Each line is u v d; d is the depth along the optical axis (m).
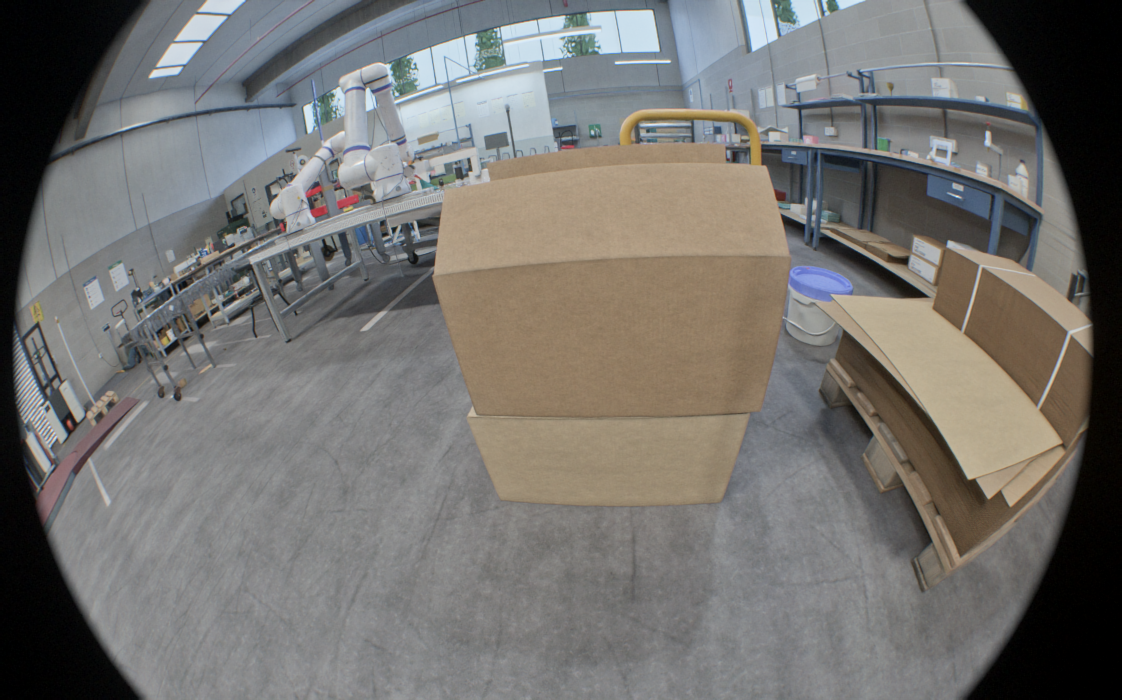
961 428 0.347
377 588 0.648
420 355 1.625
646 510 0.783
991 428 0.300
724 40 3.786
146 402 1.718
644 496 0.770
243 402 1.475
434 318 1.994
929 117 0.984
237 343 2.412
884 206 1.846
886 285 1.624
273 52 4.746
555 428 0.685
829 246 2.377
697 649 0.466
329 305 2.694
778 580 0.539
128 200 2.928
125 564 0.435
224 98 4.848
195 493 0.874
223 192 5.863
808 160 2.060
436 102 4.903
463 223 0.553
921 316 0.696
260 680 0.351
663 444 0.666
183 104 3.572
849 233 1.954
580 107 7.595
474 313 0.577
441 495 0.901
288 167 5.587
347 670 0.448
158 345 2.852
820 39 1.750
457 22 6.362
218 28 2.404
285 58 5.145
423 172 2.760
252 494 0.901
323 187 2.770
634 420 0.643
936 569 0.315
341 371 1.607
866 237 1.860
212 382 1.786
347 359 1.715
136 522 0.646
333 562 0.703
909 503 0.539
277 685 0.358
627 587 0.620
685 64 6.076
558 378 0.621
